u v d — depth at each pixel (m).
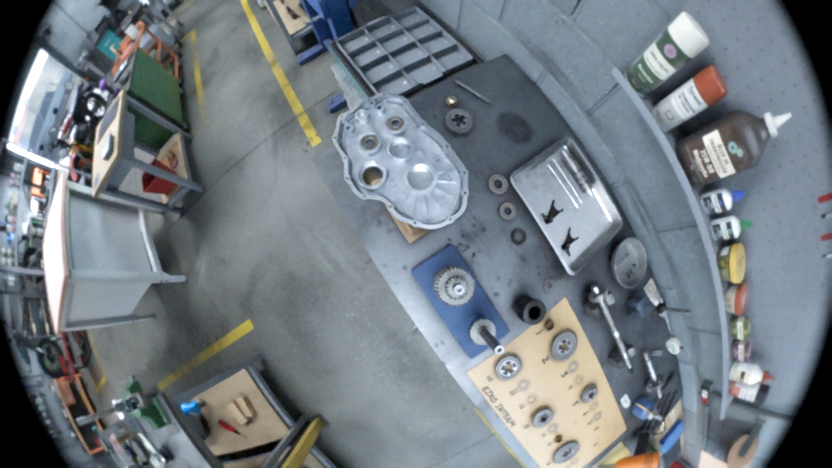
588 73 0.512
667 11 0.211
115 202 1.030
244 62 1.764
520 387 0.584
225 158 1.629
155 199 1.591
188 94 1.740
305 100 1.683
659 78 0.275
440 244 0.642
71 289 0.453
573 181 0.663
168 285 1.487
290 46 1.771
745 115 0.141
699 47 0.164
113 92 0.793
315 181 1.595
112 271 0.797
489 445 1.340
